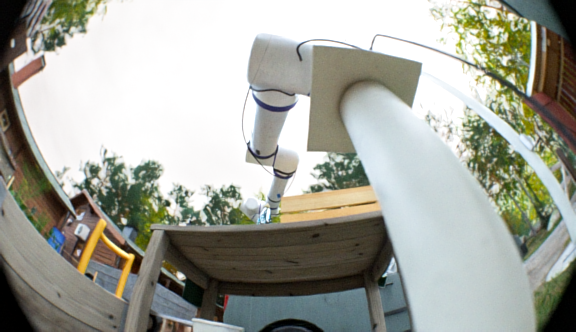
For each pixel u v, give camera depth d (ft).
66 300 0.696
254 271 2.878
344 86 1.178
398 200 0.562
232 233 2.140
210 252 2.492
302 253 2.443
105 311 1.228
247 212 4.836
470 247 0.295
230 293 3.125
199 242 2.323
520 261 0.187
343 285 3.019
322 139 1.419
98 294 1.265
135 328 1.098
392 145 0.675
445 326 0.228
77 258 12.215
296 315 4.461
